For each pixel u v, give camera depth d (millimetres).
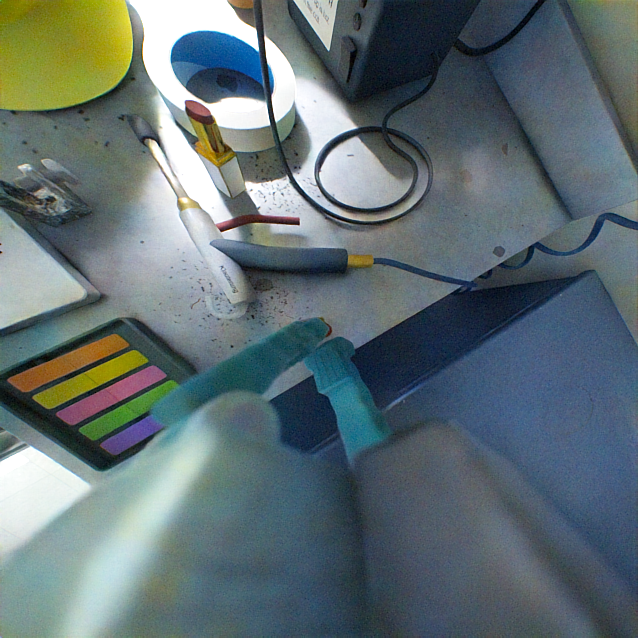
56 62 149
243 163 192
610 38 201
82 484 929
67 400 159
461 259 249
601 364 262
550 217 276
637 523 295
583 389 257
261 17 122
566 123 231
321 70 203
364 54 167
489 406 226
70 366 161
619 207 272
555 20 194
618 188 237
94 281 172
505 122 253
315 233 210
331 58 188
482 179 250
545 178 271
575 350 251
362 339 226
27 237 149
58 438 162
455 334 273
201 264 189
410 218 232
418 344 299
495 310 280
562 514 260
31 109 155
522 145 260
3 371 151
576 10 203
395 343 345
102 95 163
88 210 164
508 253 264
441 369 214
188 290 188
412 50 182
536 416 242
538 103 235
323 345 131
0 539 876
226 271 168
